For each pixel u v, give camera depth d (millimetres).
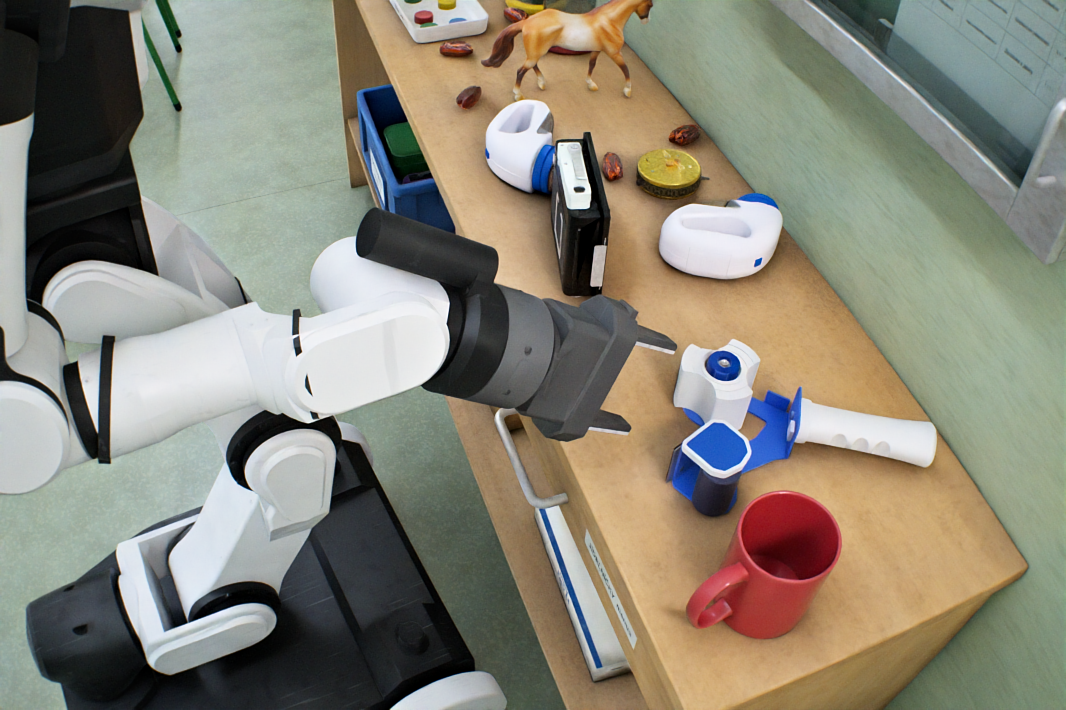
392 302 563
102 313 745
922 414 851
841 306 951
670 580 722
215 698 1234
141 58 635
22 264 464
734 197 1071
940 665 894
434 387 638
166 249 899
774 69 974
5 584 1496
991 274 722
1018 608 755
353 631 1321
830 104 892
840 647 680
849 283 941
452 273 610
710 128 1156
